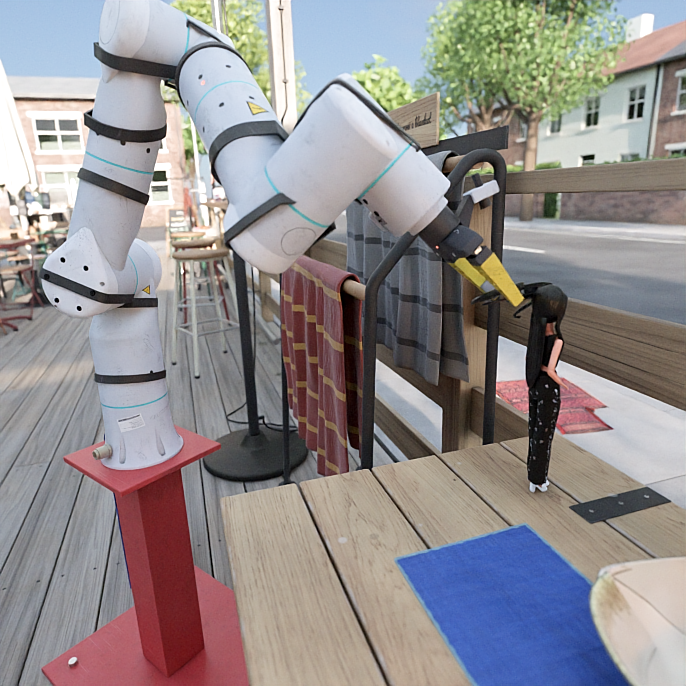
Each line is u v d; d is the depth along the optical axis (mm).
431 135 1171
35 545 1611
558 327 661
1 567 1521
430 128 1172
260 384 2931
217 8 1673
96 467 995
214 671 1144
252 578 594
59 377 3176
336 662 483
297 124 617
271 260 605
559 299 650
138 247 961
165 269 8042
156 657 1143
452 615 530
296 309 1411
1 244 4096
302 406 1492
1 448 2268
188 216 8039
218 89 654
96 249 825
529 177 925
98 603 1369
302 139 541
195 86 676
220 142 623
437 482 775
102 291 836
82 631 1280
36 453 2210
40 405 2741
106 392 964
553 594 553
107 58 725
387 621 527
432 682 460
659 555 606
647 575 501
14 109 5068
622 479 765
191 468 2039
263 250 594
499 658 480
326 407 1225
